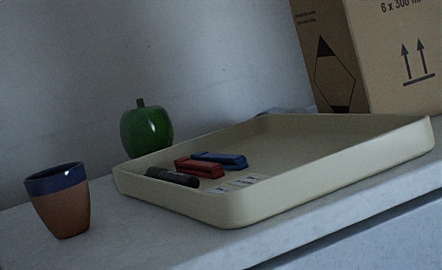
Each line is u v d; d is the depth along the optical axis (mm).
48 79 1050
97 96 1078
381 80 776
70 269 605
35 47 1042
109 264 589
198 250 560
